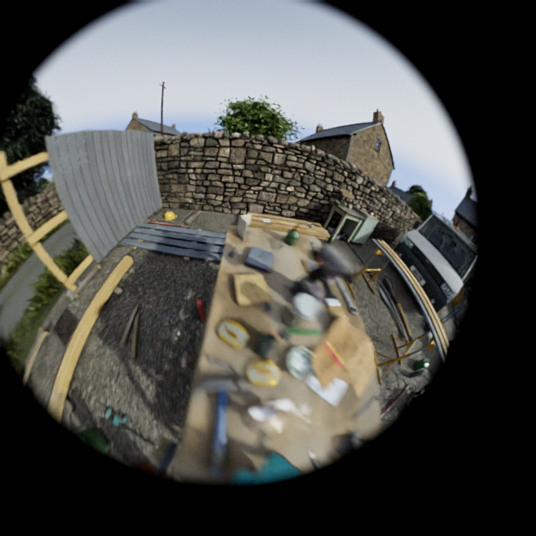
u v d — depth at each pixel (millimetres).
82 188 821
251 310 374
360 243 2050
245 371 211
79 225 868
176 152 2043
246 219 717
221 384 167
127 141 1278
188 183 2481
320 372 164
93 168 895
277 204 2487
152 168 2123
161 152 2048
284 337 289
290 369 189
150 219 2242
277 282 472
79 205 830
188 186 2486
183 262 1510
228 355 251
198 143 1917
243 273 507
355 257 1715
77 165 655
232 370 210
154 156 2066
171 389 415
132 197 1779
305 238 758
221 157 2060
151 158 2003
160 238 1766
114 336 625
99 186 1074
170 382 463
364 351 155
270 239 722
